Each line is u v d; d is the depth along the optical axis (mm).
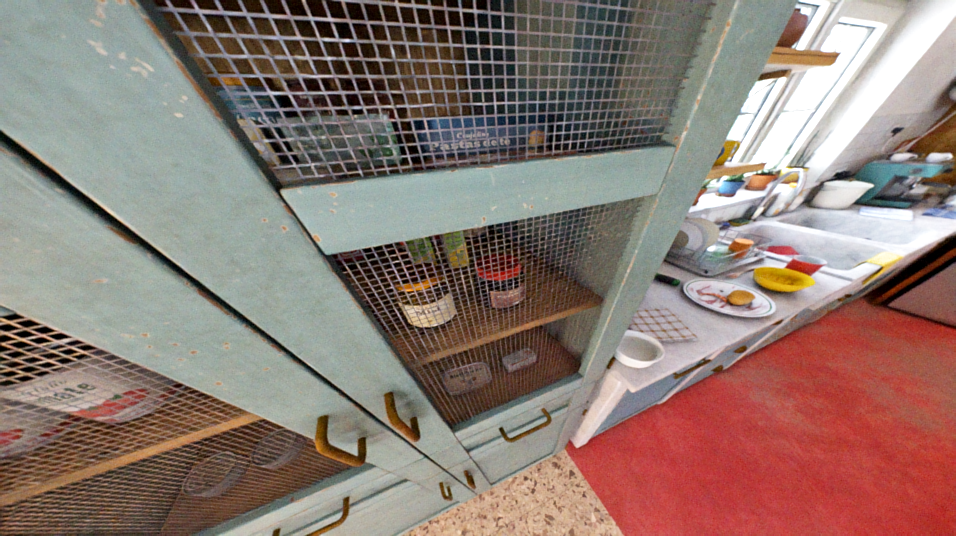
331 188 128
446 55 507
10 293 106
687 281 961
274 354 178
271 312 157
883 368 1408
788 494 967
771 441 1127
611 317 367
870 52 1219
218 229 120
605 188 200
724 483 1007
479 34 443
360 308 183
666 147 198
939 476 988
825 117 1421
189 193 108
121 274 116
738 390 1345
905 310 1774
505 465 832
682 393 1348
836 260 1206
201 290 135
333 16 399
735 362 1498
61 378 228
